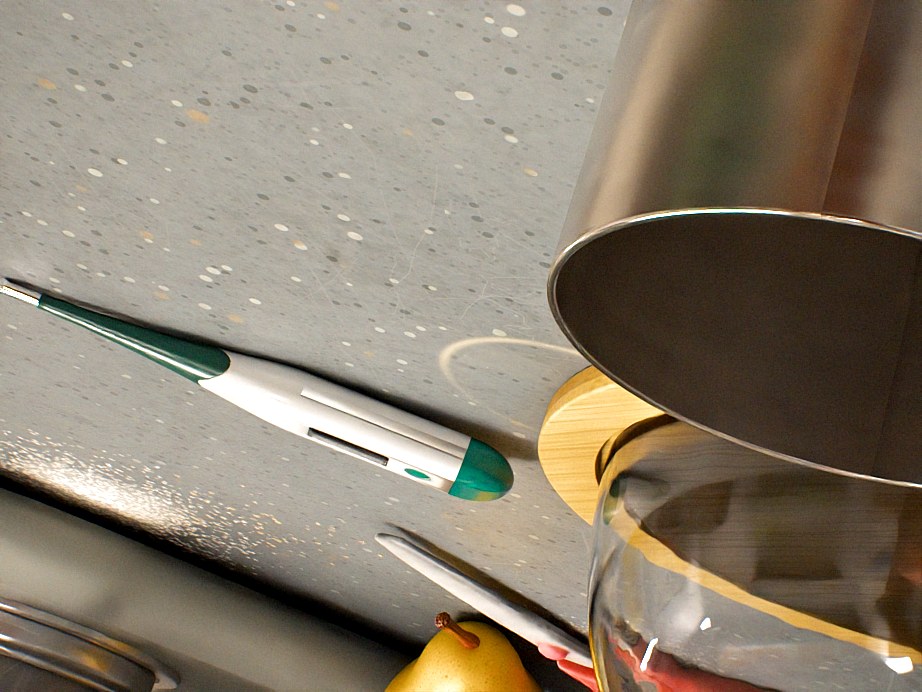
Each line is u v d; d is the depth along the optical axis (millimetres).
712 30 121
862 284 158
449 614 644
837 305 157
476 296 352
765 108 115
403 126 293
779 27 117
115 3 283
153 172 343
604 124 129
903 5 115
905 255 158
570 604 572
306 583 669
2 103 334
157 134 325
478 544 536
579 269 140
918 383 153
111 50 299
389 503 522
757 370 154
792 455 152
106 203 365
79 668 692
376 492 515
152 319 428
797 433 153
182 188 346
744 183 113
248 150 320
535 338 364
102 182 355
